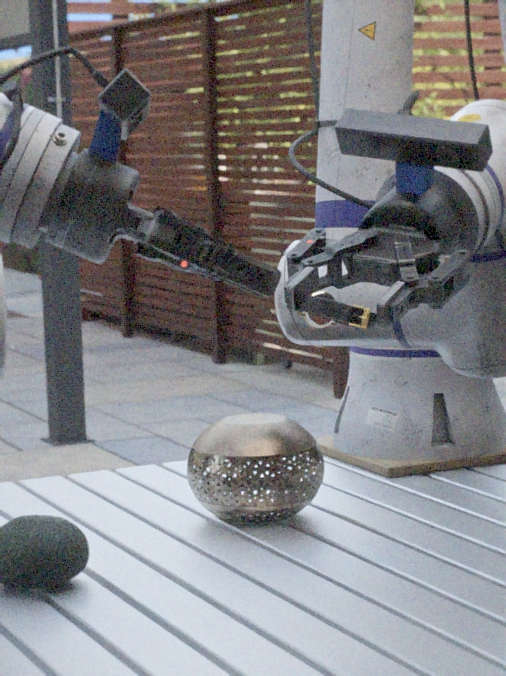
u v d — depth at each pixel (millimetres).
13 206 1185
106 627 1258
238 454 1542
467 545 1470
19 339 9818
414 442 1790
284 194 7774
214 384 7844
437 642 1198
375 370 1821
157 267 9662
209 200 8412
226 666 1169
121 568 1428
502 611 1269
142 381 8009
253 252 8106
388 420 1803
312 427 6642
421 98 12000
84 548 1377
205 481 1556
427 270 1294
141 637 1231
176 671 1151
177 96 8821
